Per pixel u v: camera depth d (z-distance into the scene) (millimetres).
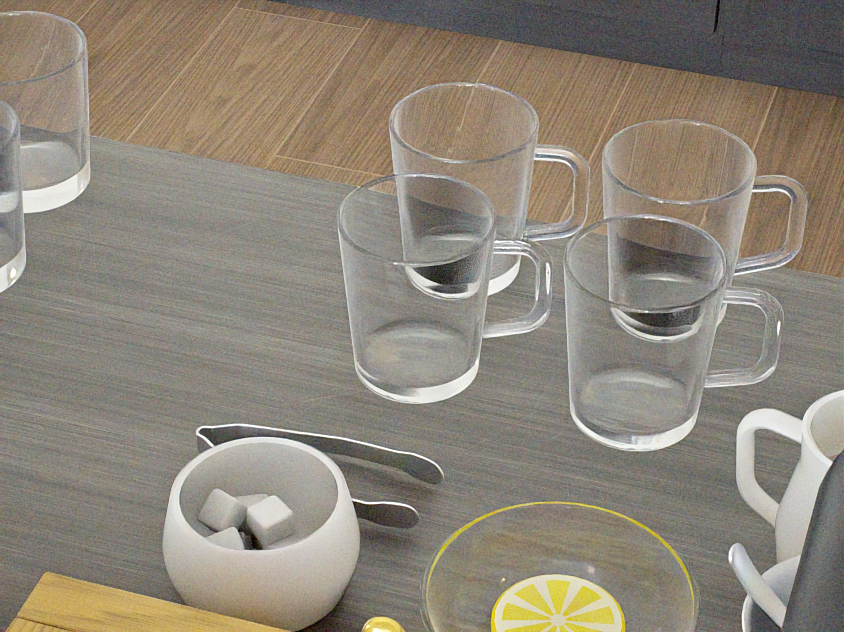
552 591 887
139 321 1083
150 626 793
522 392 1040
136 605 802
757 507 930
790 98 2677
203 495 932
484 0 2761
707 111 2652
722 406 1032
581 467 996
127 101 2663
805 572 425
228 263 1124
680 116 2642
